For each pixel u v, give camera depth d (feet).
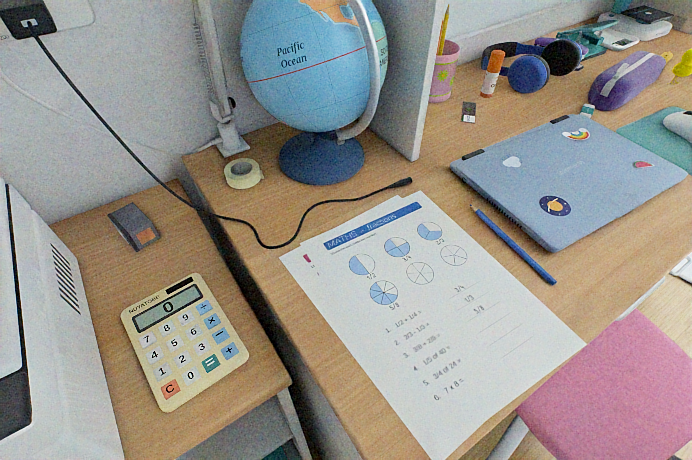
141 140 2.030
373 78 1.484
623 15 3.319
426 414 1.214
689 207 1.846
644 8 3.248
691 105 2.476
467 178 1.925
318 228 1.763
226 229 1.764
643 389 2.350
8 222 1.262
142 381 1.424
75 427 1.023
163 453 1.264
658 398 2.310
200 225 1.957
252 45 1.465
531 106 2.475
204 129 2.194
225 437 2.064
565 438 2.164
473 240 1.700
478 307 1.473
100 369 1.392
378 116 2.169
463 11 2.635
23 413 0.864
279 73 1.446
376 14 1.524
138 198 2.095
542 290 1.532
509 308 1.469
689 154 2.113
